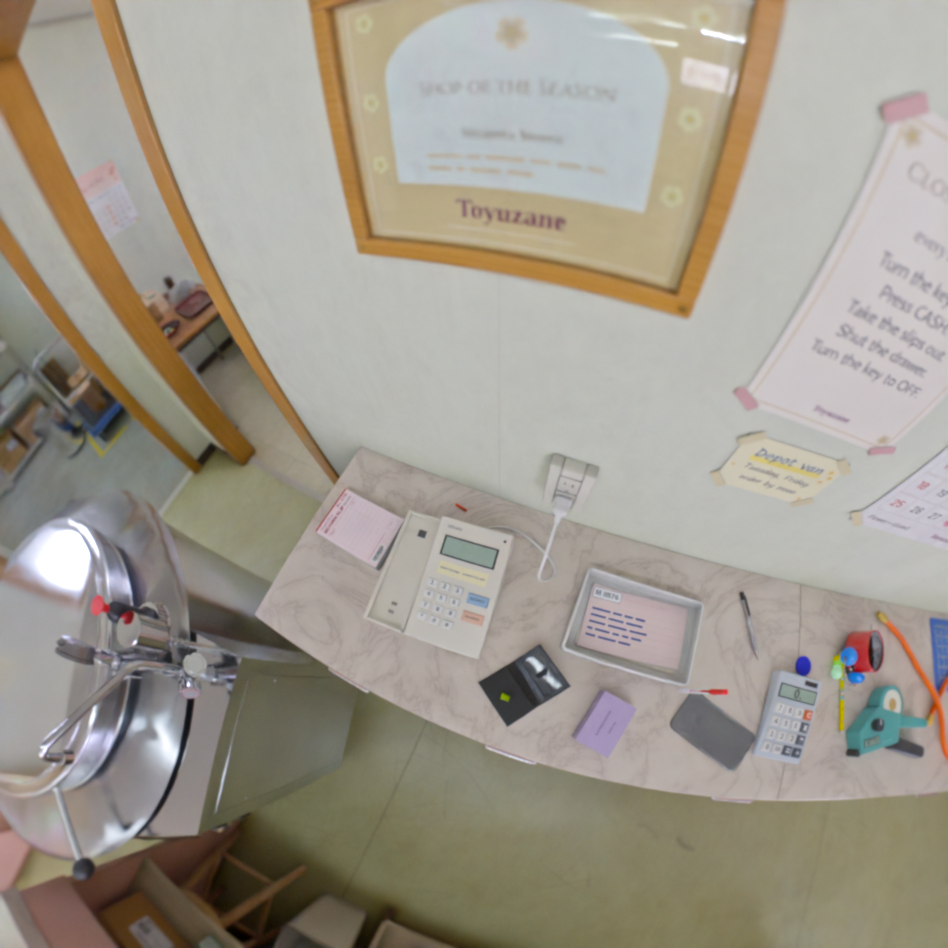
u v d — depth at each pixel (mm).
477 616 517
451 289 361
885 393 233
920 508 293
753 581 564
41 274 677
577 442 477
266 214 358
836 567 464
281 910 475
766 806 721
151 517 628
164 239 1629
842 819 579
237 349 2401
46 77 527
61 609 375
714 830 706
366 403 614
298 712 650
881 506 325
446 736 1025
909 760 262
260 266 436
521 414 476
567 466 498
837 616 491
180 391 1265
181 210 380
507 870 687
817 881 437
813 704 381
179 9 155
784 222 192
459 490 705
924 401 213
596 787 888
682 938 424
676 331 300
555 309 335
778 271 220
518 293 336
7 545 1170
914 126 97
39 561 421
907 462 266
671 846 695
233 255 438
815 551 454
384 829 773
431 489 706
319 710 748
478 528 589
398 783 897
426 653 511
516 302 345
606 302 308
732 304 258
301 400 723
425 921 534
